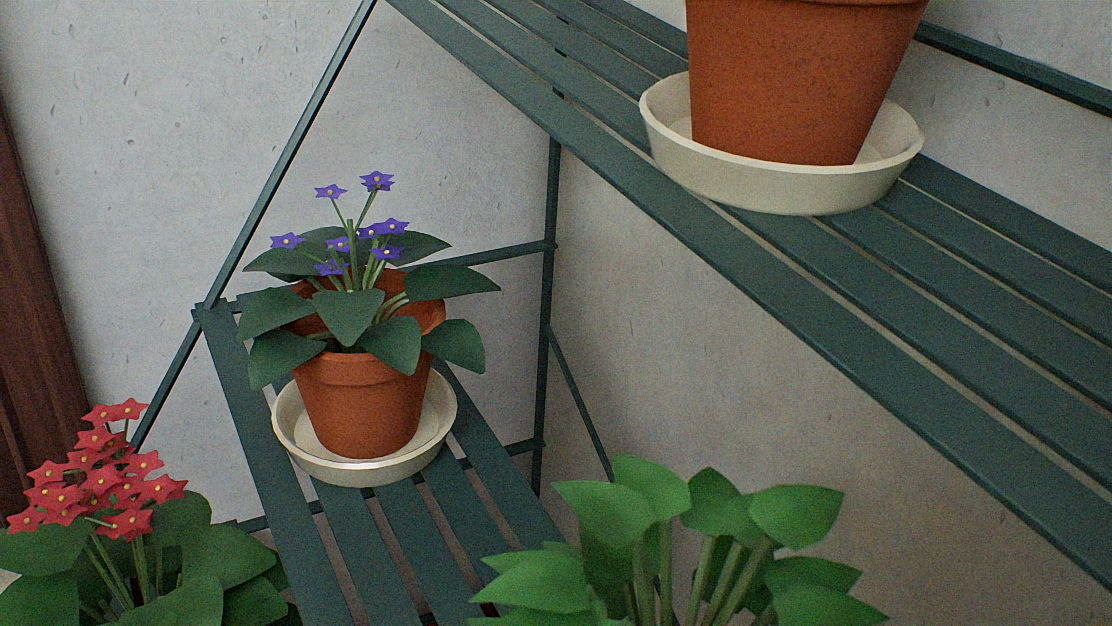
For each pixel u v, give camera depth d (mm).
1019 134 456
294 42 750
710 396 757
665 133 411
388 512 590
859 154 447
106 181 740
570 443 1035
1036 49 439
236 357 718
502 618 283
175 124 741
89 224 751
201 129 752
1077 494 266
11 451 806
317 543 566
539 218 950
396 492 605
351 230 578
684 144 402
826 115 393
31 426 801
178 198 773
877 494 602
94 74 696
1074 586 482
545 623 279
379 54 786
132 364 832
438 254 917
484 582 547
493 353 1016
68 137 711
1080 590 479
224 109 752
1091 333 341
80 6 669
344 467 587
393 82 805
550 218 880
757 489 724
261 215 750
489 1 672
